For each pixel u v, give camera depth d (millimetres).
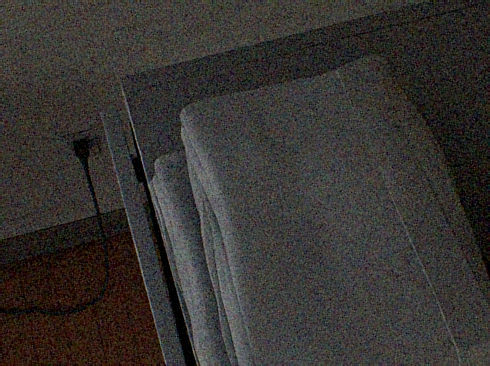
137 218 1175
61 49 2154
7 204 2627
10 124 2334
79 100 2325
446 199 972
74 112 2359
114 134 1217
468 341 919
